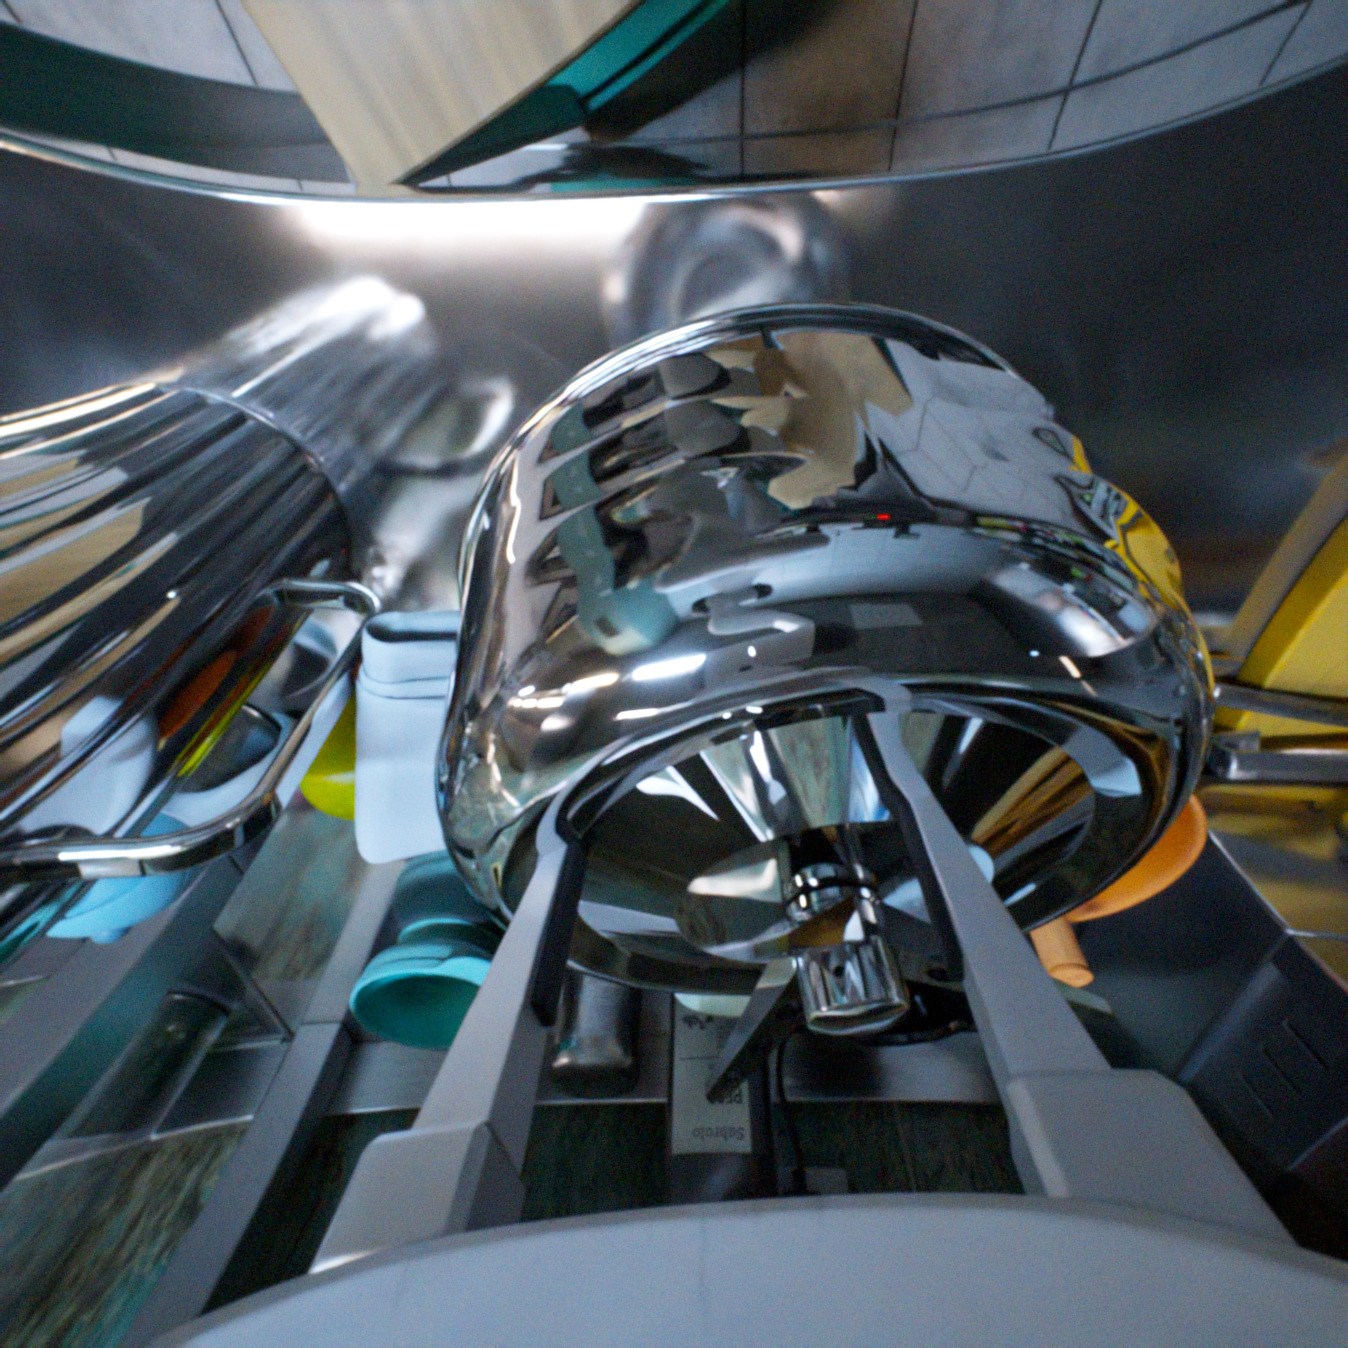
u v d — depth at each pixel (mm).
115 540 261
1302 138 297
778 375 128
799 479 107
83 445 287
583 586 110
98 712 232
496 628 121
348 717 426
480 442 358
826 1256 56
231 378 342
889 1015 127
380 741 292
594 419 136
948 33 942
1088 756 124
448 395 345
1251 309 325
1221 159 296
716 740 111
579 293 318
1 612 226
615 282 315
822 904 134
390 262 312
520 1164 95
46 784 218
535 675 111
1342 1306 54
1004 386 140
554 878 124
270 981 665
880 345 138
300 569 338
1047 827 137
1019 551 103
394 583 408
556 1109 693
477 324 326
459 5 316
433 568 402
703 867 130
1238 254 313
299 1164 655
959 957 97
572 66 835
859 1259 56
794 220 301
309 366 338
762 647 99
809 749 114
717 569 101
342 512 379
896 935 136
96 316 331
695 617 101
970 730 116
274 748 466
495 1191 87
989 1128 669
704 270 312
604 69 835
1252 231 310
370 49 325
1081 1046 81
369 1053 726
